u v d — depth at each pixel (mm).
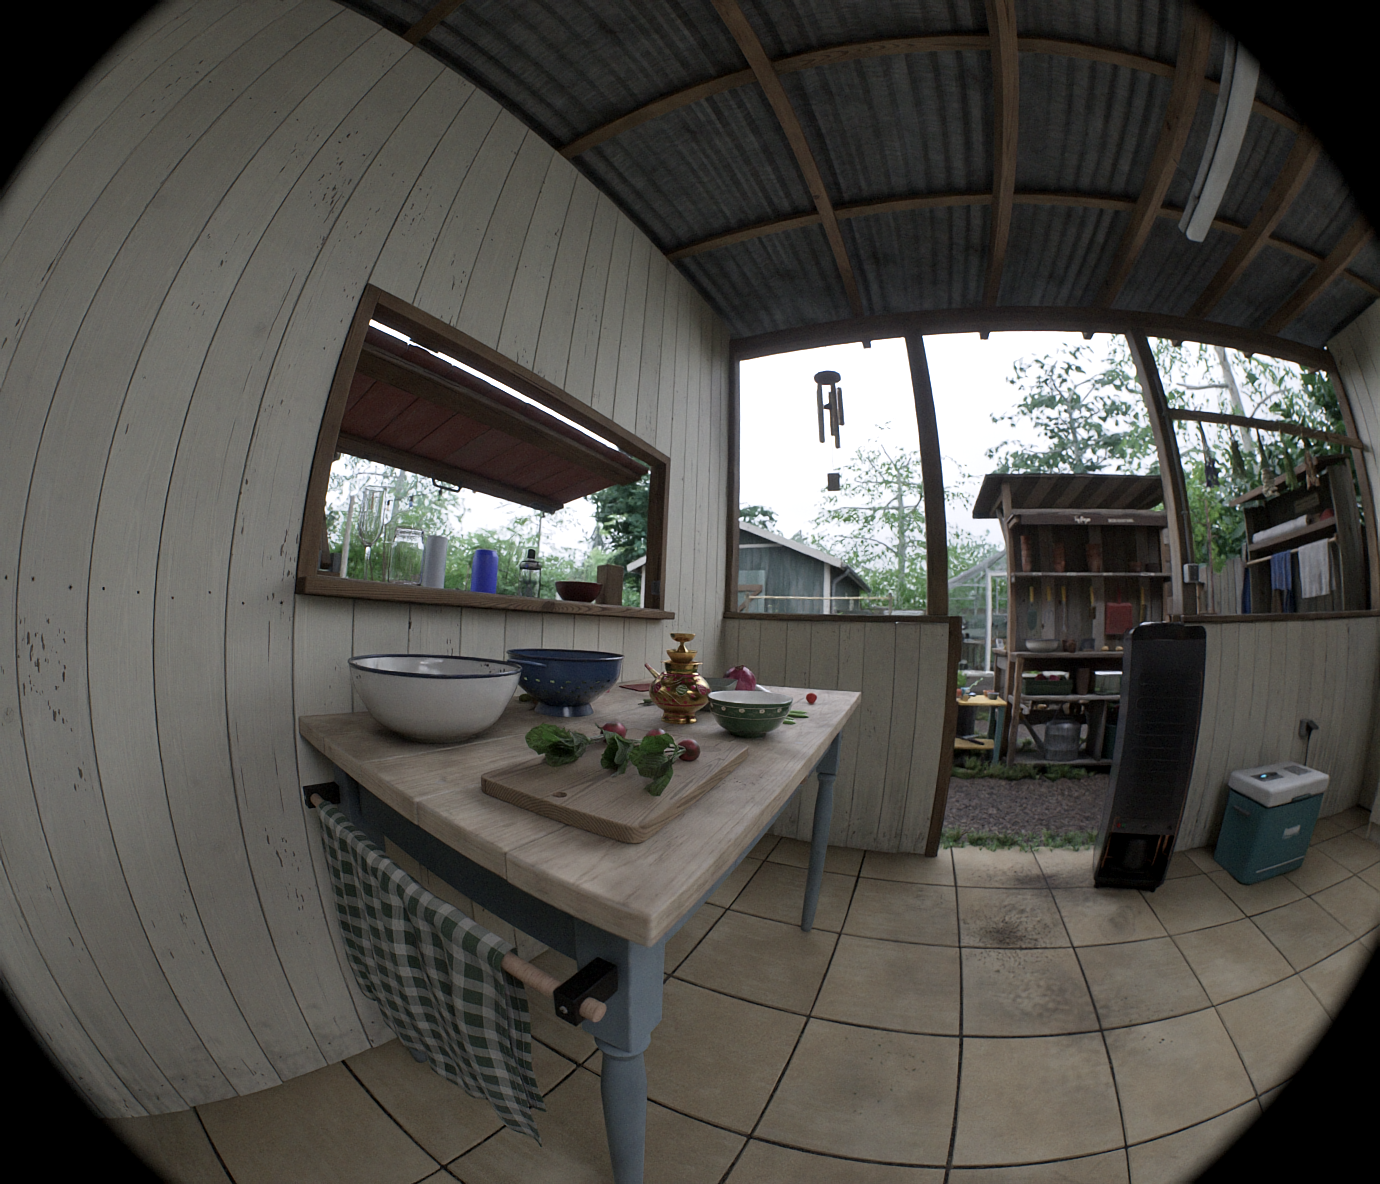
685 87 804
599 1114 495
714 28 584
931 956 953
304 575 597
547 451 1348
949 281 1627
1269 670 837
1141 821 947
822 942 1115
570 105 860
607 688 868
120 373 270
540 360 1074
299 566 589
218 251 355
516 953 308
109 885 205
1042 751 2444
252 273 426
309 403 580
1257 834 567
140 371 301
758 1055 678
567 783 439
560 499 1800
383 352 772
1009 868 1350
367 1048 502
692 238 1572
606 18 541
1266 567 1446
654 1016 327
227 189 316
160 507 372
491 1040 290
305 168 443
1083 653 2290
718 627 2071
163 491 374
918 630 1729
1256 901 423
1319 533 823
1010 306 1541
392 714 514
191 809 380
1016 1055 481
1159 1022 323
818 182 1087
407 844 494
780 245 1587
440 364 878
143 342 292
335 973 517
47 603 202
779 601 7981
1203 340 1027
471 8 423
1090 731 2348
